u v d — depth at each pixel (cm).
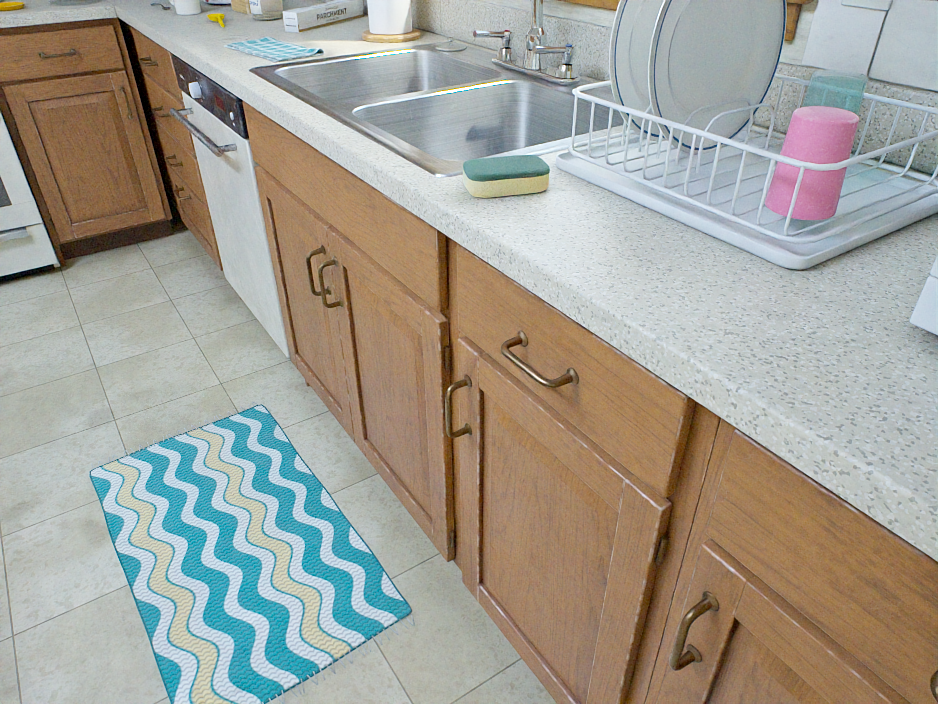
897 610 52.6
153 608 143.0
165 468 177.5
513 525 106.5
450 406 103.0
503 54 149.1
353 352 146.2
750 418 55.0
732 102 90.9
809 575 58.9
